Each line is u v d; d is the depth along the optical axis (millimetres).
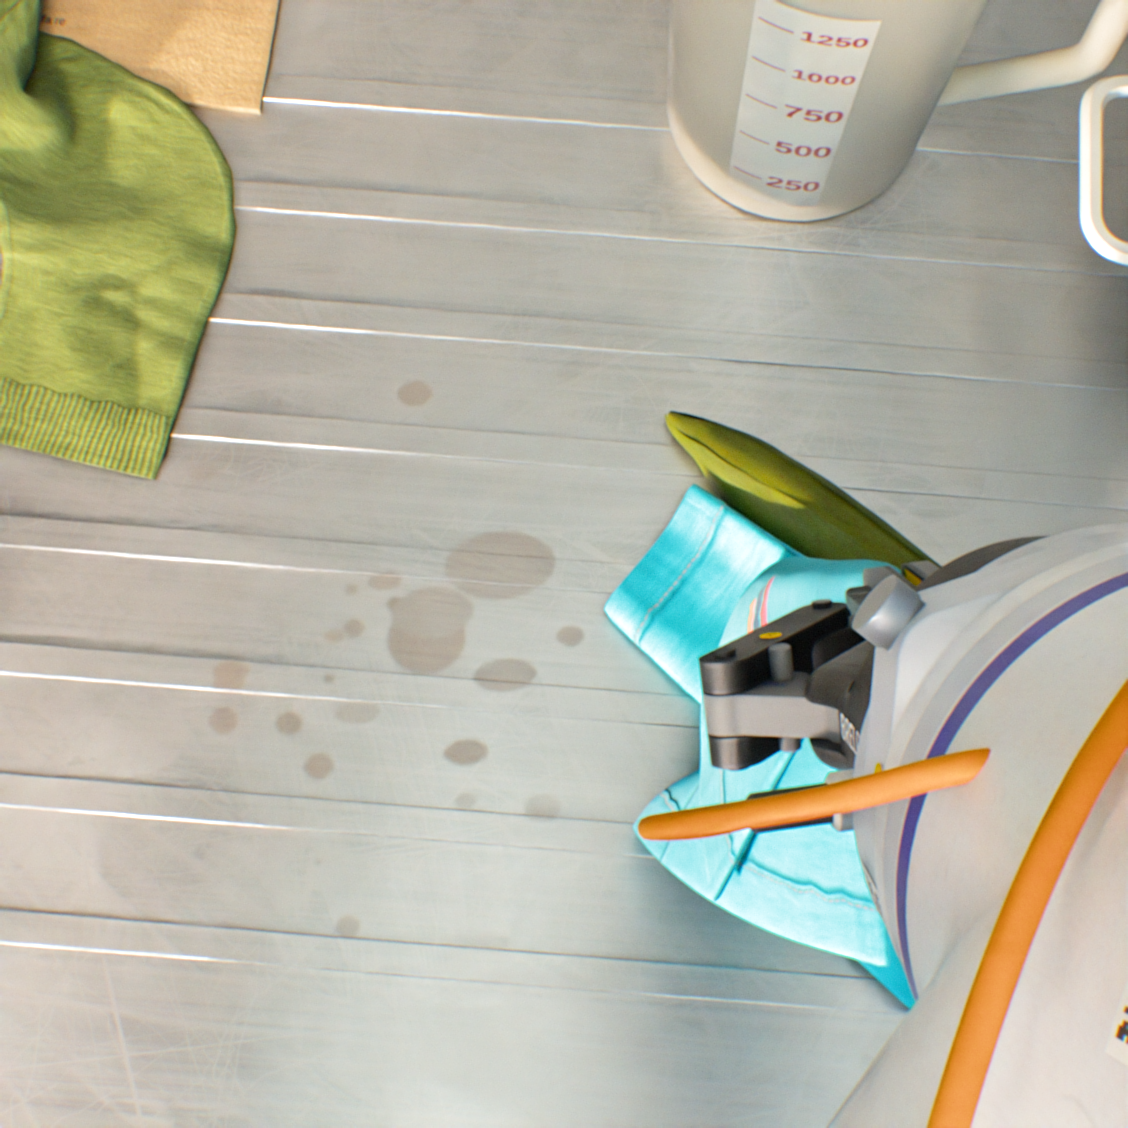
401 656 729
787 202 762
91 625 730
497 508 746
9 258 759
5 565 736
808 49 646
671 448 753
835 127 698
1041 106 800
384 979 695
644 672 729
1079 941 216
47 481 746
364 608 734
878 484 751
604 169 788
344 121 792
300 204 780
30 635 729
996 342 770
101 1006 691
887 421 760
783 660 434
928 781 271
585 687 727
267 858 707
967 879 257
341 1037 689
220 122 791
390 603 735
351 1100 683
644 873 708
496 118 794
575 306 771
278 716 722
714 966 698
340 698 723
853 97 676
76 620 731
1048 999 218
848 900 544
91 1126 679
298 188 782
